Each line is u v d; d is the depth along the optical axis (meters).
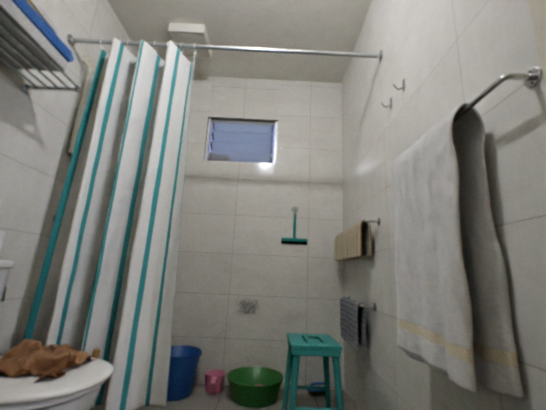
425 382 0.988
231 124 2.489
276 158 2.387
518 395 0.599
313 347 1.456
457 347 0.644
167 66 1.451
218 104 2.494
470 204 0.742
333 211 2.291
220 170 2.353
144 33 2.121
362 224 1.560
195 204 2.283
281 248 2.215
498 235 0.698
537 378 0.581
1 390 0.707
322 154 2.403
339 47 2.169
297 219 2.270
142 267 1.236
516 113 0.662
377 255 1.492
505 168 0.687
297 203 2.300
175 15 1.959
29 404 0.701
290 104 2.507
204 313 2.095
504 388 0.618
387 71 1.474
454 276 0.674
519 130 0.652
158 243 1.326
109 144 1.428
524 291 0.620
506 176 0.682
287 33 2.064
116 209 1.290
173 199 1.423
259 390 1.663
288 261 2.193
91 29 1.732
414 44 1.188
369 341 1.550
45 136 1.429
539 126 0.602
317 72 2.446
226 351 2.039
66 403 0.760
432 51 1.043
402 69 1.293
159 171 1.355
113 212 1.275
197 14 1.944
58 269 1.322
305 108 2.500
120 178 1.319
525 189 0.629
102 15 1.830
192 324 2.077
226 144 2.441
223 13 1.928
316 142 2.427
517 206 0.648
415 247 0.888
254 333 2.070
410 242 0.915
